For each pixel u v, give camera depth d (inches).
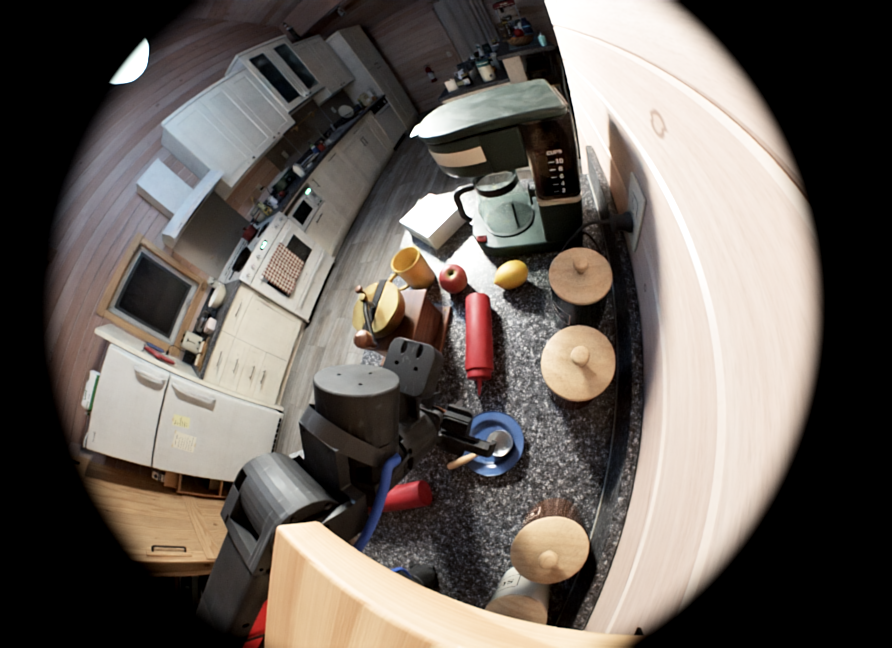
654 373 9.23
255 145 74.28
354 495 5.03
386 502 15.50
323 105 113.33
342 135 102.21
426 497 15.48
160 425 37.78
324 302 98.22
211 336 60.88
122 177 35.58
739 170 2.31
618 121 10.07
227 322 65.45
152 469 41.42
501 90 14.28
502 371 18.96
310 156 107.39
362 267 96.45
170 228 49.68
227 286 73.70
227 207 78.57
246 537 3.37
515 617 6.21
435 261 27.81
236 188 80.82
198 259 69.93
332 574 2.03
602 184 17.58
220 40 46.95
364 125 116.15
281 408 80.88
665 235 7.74
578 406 13.22
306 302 92.10
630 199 11.59
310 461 5.88
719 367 3.94
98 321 33.89
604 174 18.20
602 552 7.07
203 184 57.50
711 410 3.88
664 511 4.54
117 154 31.00
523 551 8.33
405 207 103.27
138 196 43.33
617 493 8.63
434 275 26.48
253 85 64.17
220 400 56.69
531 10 76.77
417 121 164.22
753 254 2.46
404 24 102.23
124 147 32.56
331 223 104.67
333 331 87.00
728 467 2.42
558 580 6.65
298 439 71.50
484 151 14.21
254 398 72.51
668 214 7.06
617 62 6.48
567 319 15.61
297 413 77.14
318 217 97.83
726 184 2.95
